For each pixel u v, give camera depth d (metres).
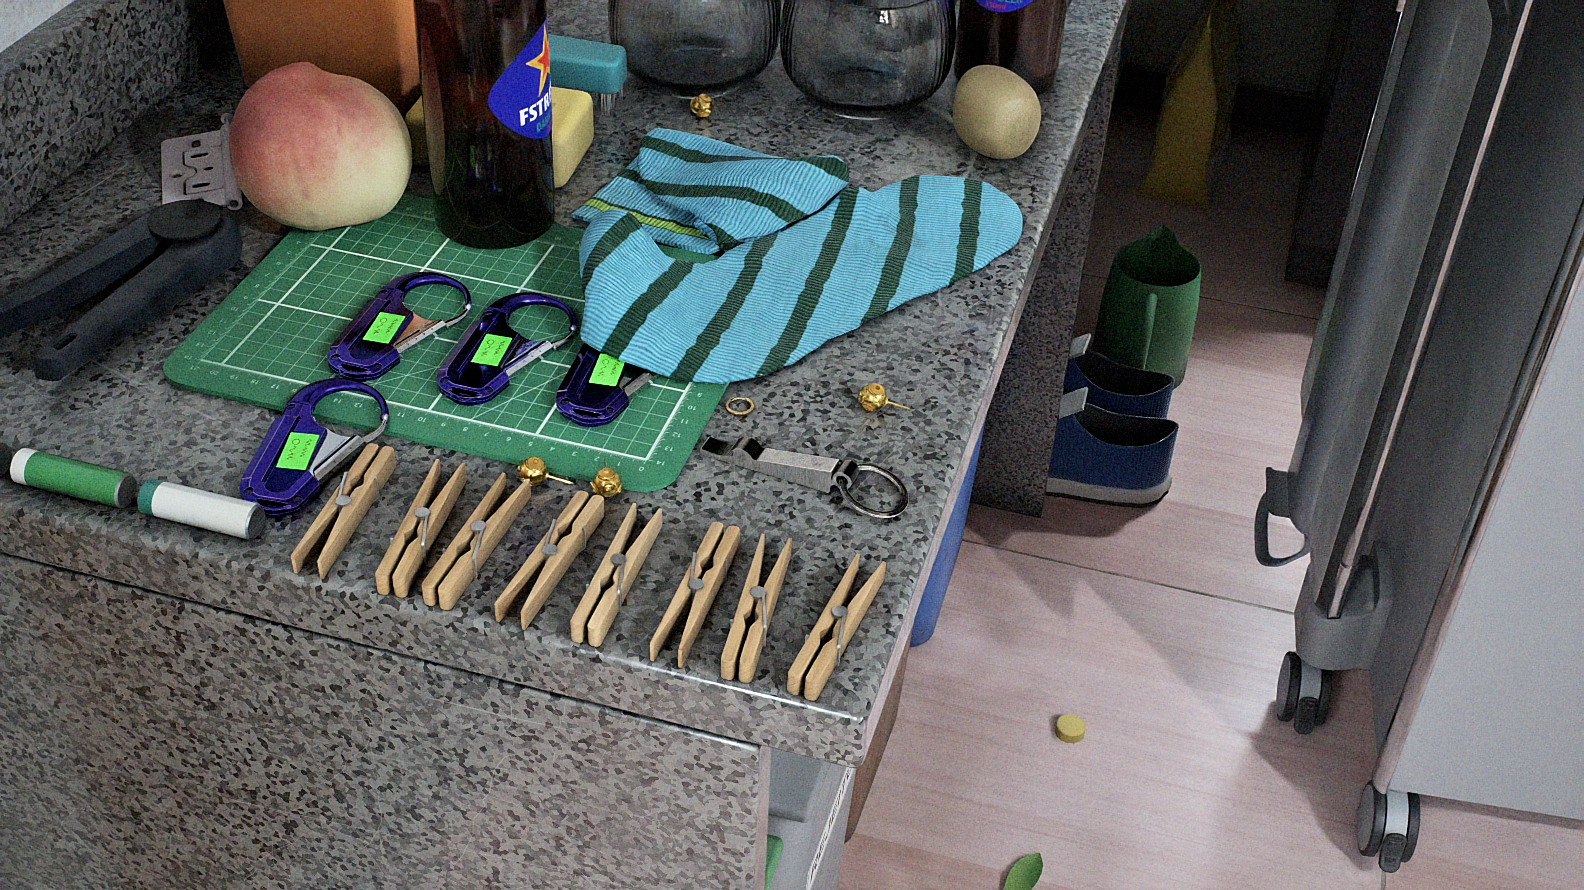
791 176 0.897
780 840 1.195
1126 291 2.228
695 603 0.683
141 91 0.961
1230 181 2.734
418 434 0.766
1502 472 1.445
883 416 0.792
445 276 0.849
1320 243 2.382
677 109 0.998
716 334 0.822
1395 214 1.482
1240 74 2.821
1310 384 1.809
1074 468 2.116
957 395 0.806
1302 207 2.393
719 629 0.686
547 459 0.756
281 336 0.816
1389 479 1.852
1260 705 1.897
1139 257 2.308
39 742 0.824
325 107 0.836
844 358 0.824
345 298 0.841
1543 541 1.486
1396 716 1.649
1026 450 2.058
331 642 0.717
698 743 0.688
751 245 0.876
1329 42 2.694
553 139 0.908
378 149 0.849
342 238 0.880
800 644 0.682
